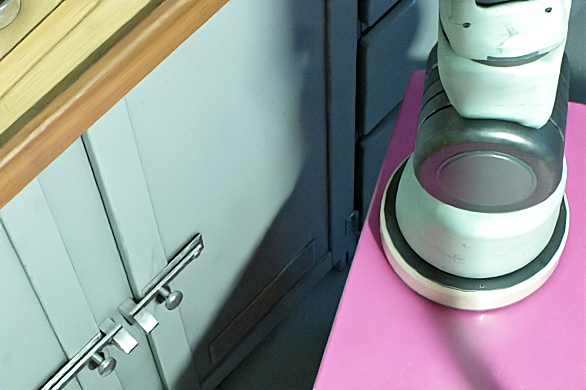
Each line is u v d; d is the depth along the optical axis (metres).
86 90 0.997
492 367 1.213
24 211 1.121
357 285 1.263
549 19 0.910
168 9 1.021
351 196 1.745
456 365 1.217
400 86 1.630
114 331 1.405
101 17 1.044
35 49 1.030
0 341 1.247
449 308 1.241
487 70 0.958
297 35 1.329
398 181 1.262
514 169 1.045
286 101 1.410
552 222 1.173
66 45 1.034
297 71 1.383
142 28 1.015
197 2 1.040
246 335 1.785
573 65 2.099
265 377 1.906
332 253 1.835
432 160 1.061
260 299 1.725
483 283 1.206
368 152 1.690
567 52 2.112
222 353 1.743
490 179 1.064
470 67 0.961
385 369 1.222
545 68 0.950
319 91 1.461
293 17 1.297
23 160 0.989
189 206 1.387
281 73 1.356
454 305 1.231
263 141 1.429
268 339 1.932
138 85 1.148
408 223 1.196
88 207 1.241
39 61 1.030
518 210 1.108
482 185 1.075
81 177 1.195
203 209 1.419
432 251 1.189
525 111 0.998
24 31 1.045
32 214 1.134
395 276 1.263
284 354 1.919
